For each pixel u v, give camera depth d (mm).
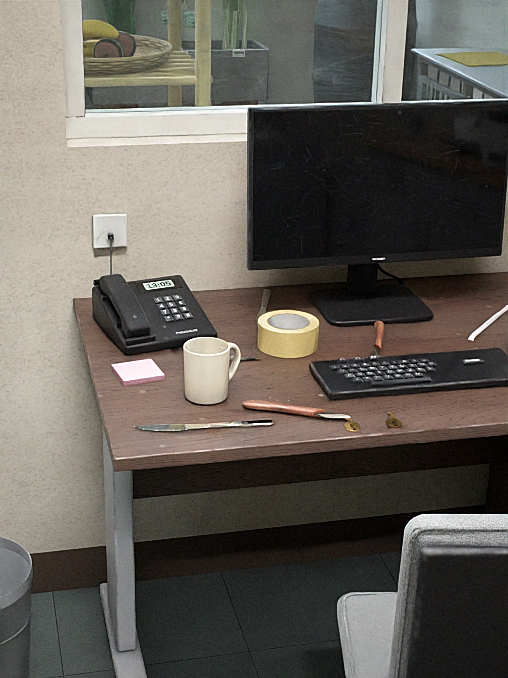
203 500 2729
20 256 2397
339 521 2841
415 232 2367
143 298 2306
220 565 2812
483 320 2393
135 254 2452
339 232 2329
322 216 2309
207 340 2038
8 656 2300
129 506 2336
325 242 2329
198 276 2505
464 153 2335
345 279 2588
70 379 2530
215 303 2445
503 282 2601
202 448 1868
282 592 2749
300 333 2182
